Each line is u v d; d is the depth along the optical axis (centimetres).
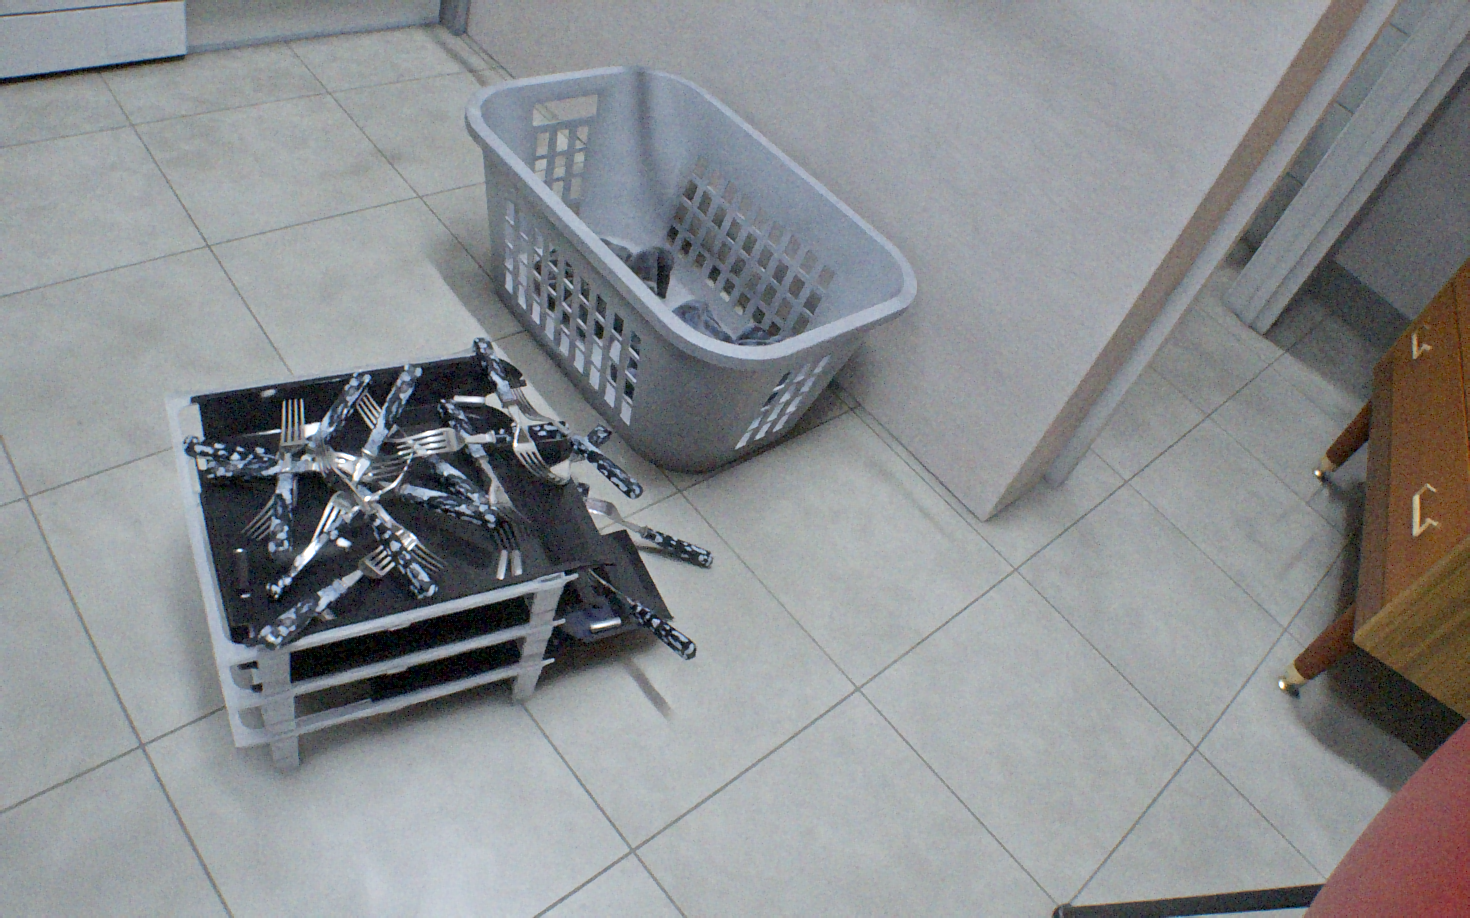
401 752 93.8
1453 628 107.9
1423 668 112.3
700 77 150.8
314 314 129.6
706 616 115.7
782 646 115.9
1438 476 119.4
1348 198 183.8
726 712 107.7
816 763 106.5
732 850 97.0
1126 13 101.6
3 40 138.0
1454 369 133.5
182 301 124.1
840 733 110.0
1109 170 109.3
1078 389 123.2
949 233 128.0
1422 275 210.1
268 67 166.1
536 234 149.6
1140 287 111.4
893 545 132.0
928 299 134.0
